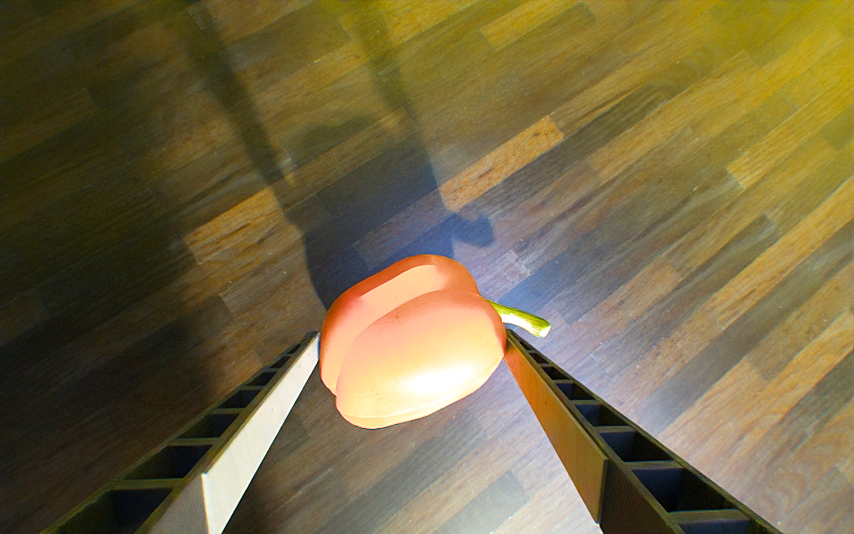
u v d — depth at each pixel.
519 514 0.194
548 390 0.105
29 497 0.180
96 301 0.199
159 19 0.233
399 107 0.233
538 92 0.242
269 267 0.209
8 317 0.194
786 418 0.214
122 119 0.219
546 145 0.236
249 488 0.188
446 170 0.228
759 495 0.205
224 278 0.206
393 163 0.226
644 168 0.238
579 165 0.235
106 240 0.205
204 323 0.201
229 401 0.097
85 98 0.220
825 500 0.207
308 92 0.231
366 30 0.242
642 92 0.248
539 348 0.211
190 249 0.208
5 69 0.219
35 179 0.209
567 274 0.221
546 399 0.107
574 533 0.195
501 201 0.226
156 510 0.059
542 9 0.255
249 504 0.186
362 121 0.230
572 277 0.221
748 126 0.249
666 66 0.253
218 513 0.074
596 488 0.078
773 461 0.209
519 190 0.229
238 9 0.238
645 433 0.082
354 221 0.217
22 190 0.207
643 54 0.254
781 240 0.235
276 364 0.122
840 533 0.204
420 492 0.193
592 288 0.220
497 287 0.216
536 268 0.220
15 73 0.219
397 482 0.193
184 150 0.218
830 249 0.236
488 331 0.140
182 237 0.208
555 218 0.227
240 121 0.224
